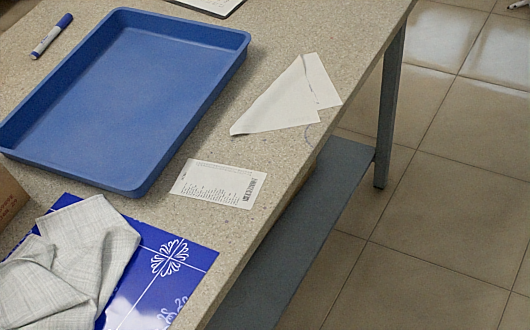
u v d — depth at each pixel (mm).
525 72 2100
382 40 1087
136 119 1018
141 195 908
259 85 1045
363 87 2132
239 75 1066
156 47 1130
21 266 841
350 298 1639
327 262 1714
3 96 1092
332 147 1748
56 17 1226
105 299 805
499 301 1593
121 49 1137
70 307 793
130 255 840
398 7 1140
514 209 1762
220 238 859
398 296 1629
